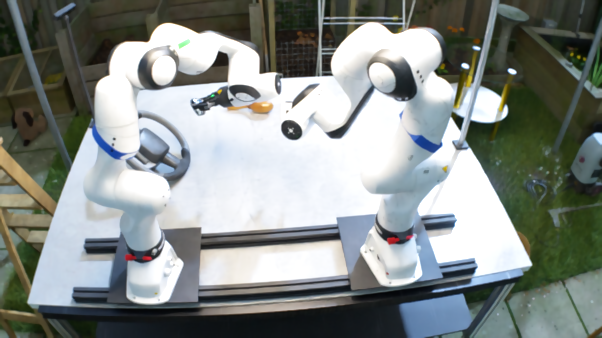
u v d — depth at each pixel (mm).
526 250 2320
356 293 1265
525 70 3754
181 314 1208
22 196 1759
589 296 2024
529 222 2476
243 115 1958
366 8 3889
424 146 951
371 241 1287
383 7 3911
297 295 1253
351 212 1513
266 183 1625
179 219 1488
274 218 1494
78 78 3194
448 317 1782
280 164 1705
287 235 1386
